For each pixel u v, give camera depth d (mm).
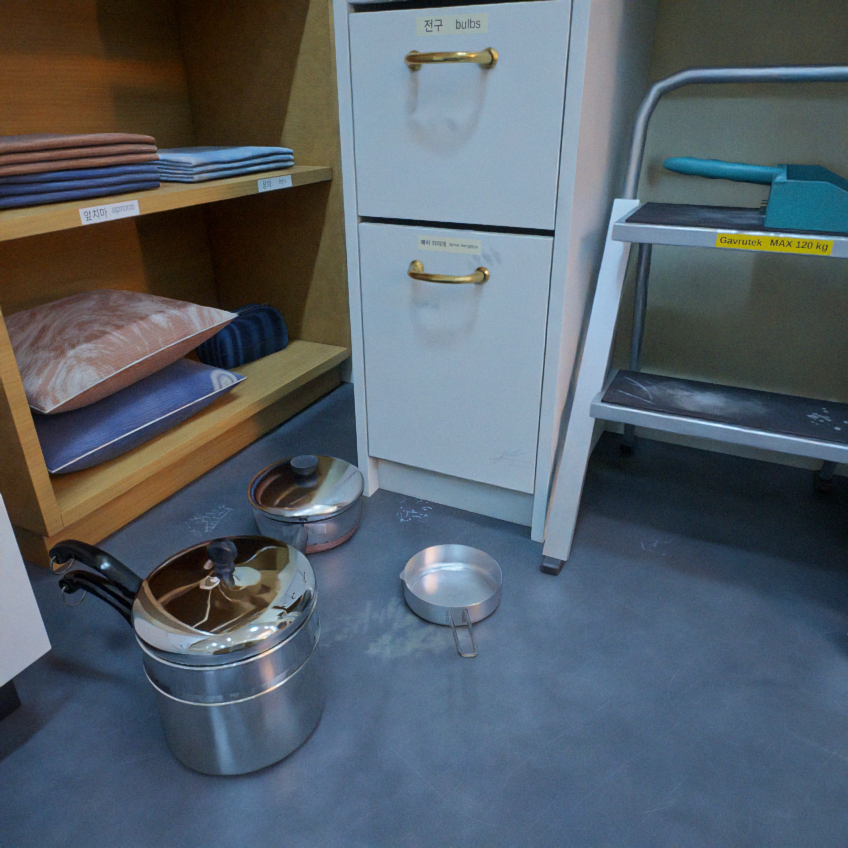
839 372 1057
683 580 873
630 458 1167
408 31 751
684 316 1126
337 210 1298
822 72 767
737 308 1085
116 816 591
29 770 632
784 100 951
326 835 574
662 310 1138
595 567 898
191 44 1294
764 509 1021
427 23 738
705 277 1088
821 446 752
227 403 1163
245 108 1298
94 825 583
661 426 824
